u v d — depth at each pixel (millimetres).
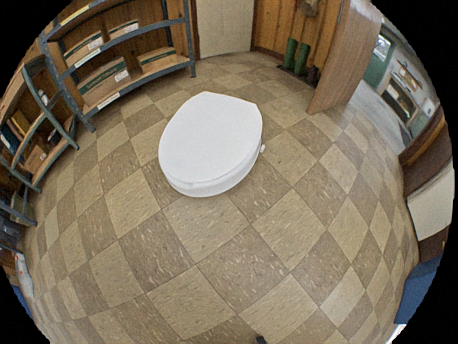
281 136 654
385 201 484
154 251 435
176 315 334
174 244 449
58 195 514
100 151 638
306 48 726
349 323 230
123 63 571
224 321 329
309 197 516
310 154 610
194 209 503
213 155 442
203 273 408
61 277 305
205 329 313
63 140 547
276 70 1061
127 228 465
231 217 490
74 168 595
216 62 1112
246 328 312
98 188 537
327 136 672
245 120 468
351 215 472
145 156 607
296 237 452
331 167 580
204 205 509
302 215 486
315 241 440
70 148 680
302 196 519
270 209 500
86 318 238
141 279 386
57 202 493
